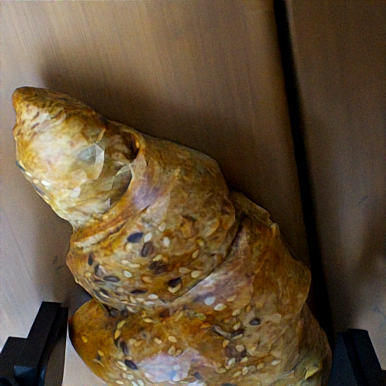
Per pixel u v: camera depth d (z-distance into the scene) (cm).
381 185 24.6
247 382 22.1
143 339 21.3
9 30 20.3
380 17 21.4
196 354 21.2
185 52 21.2
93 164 19.7
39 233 24.0
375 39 21.7
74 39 20.6
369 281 26.9
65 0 20.0
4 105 21.4
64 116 19.4
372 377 21.8
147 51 21.1
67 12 20.2
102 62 21.1
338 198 24.7
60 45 20.7
